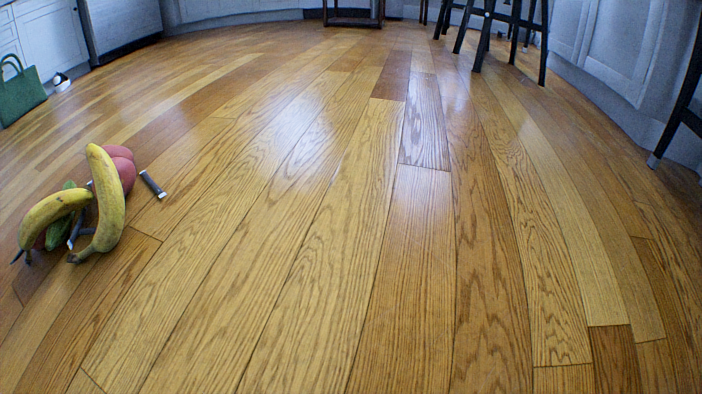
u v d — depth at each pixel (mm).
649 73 359
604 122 583
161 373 167
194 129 504
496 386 157
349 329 213
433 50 1053
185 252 274
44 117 799
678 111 271
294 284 249
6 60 815
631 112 508
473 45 1283
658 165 401
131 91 805
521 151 426
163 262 261
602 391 117
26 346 136
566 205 314
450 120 511
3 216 292
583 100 727
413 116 520
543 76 758
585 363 146
